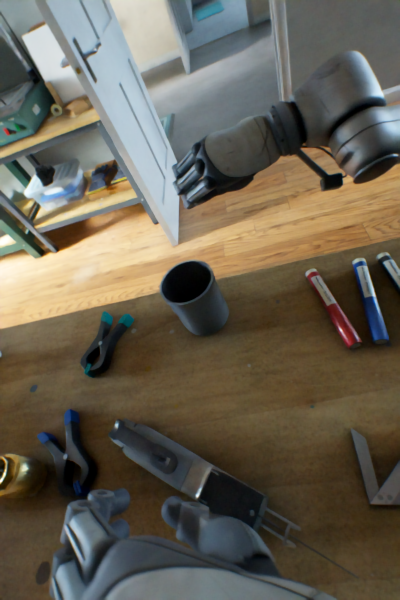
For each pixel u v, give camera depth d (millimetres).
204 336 470
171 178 2136
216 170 373
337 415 352
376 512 295
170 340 485
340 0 1692
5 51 1822
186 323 449
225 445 371
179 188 417
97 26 1408
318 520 304
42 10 1034
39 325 604
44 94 1814
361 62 338
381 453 319
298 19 1751
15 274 2342
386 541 281
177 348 473
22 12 1686
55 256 2313
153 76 4106
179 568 111
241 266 1677
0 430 487
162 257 1925
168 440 360
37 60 1680
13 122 1609
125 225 2260
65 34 1095
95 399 466
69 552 165
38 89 1768
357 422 342
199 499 318
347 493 309
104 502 186
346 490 311
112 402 453
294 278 480
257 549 121
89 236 2326
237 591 102
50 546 367
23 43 1795
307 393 376
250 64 3295
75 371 509
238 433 374
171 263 1867
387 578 268
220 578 106
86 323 566
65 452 410
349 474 318
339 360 387
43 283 2161
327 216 1692
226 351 443
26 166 2409
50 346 561
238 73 3255
